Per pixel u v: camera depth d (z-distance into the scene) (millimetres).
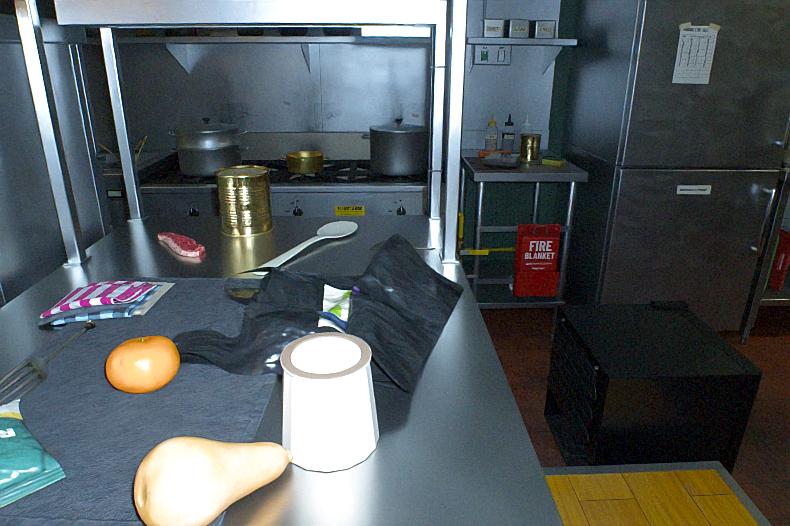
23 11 732
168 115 2737
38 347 620
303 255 913
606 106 2291
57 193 826
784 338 2659
